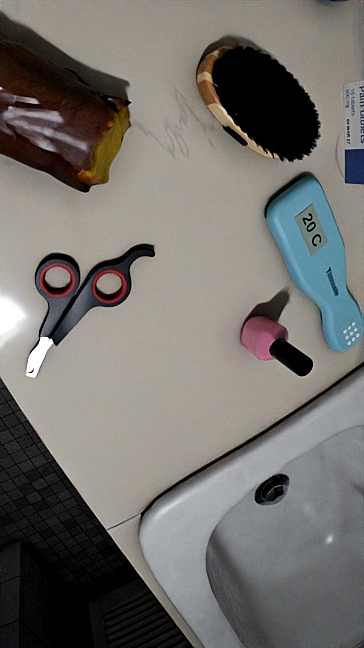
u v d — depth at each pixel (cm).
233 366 30.7
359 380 32.6
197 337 29.6
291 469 49.4
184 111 27.4
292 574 49.6
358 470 44.6
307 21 28.8
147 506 30.8
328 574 47.8
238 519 48.5
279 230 28.6
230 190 28.8
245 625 41.2
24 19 24.4
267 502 47.8
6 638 87.7
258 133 25.1
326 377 33.3
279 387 32.1
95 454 29.0
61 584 128.3
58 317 26.4
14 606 96.8
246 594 47.0
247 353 30.8
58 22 24.9
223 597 39.4
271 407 32.2
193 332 29.5
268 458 31.0
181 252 28.5
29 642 89.6
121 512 30.3
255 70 24.6
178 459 30.8
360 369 33.5
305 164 30.0
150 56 26.4
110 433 29.0
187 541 30.5
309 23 28.8
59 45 25.1
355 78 30.3
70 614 120.7
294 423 31.6
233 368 30.7
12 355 26.7
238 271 29.7
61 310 26.4
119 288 27.8
